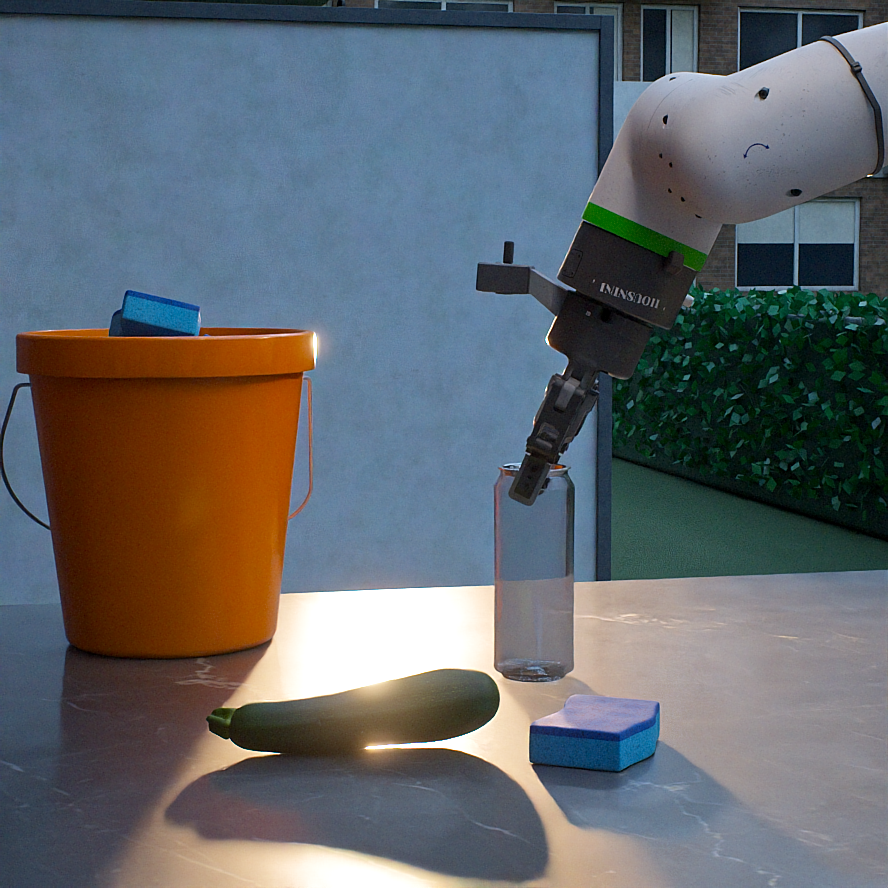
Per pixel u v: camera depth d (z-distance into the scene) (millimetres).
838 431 8471
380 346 5143
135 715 1387
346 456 5149
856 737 1317
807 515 8971
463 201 5160
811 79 1291
